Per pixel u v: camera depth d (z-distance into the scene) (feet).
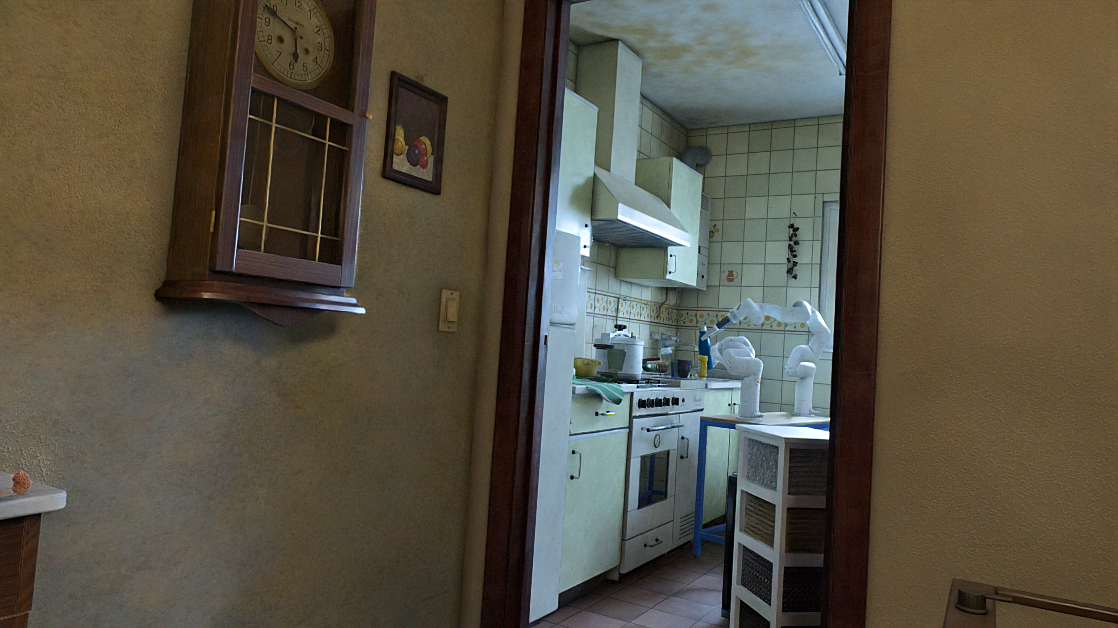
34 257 3.805
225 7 4.311
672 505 11.982
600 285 13.778
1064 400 4.636
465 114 6.729
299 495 5.268
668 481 11.814
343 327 5.572
